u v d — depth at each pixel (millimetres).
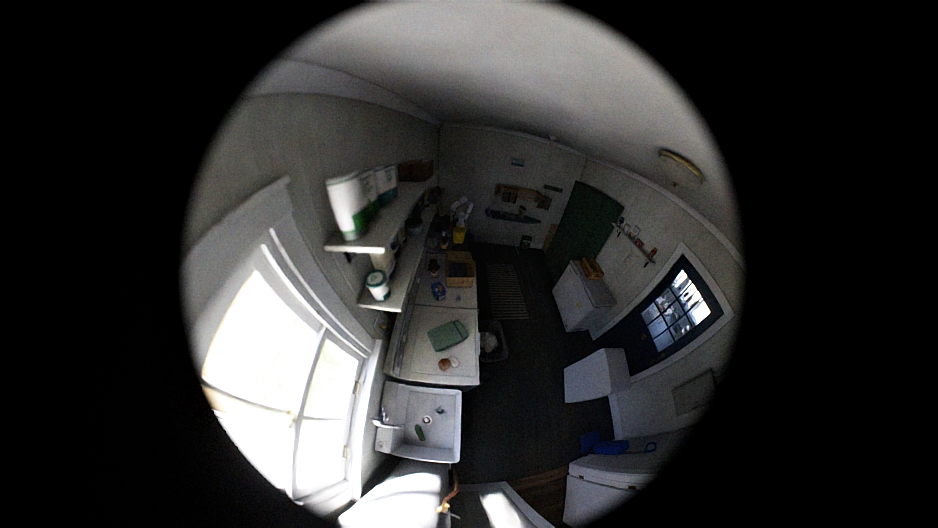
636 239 1385
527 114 871
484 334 2044
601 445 736
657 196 999
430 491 330
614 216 1768
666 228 945
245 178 112
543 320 2471
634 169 1069
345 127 398
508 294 2824
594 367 1269
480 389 1692
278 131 145
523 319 2476
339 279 581
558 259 2960
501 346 1990
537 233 3674
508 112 946
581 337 2219
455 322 1300
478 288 2887
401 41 124
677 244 802
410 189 903
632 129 308
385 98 531
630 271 1583
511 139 2283
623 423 899
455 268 1846
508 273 3205
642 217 1317
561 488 544
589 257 2364
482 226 3621
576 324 2063
